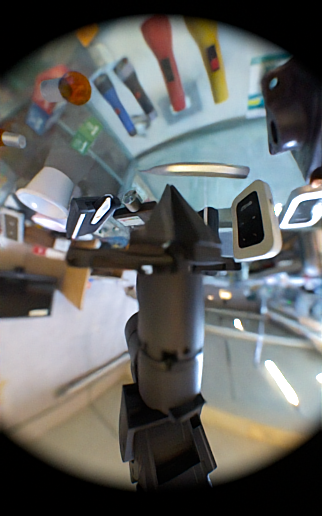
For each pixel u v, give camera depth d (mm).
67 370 758
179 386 55
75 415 681
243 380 1419
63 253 657
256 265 2799
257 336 2848
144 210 194
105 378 1127
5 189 176
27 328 562
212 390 1276
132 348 95
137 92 150
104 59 143
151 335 66
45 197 120
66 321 826
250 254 112
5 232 277
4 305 377
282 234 1595
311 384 962
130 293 1586
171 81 124
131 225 258
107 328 1230
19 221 280
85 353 948
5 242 376
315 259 796
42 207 165
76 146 227
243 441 528
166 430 50
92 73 149
